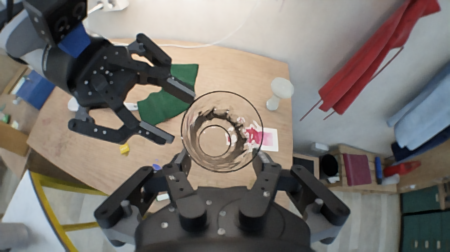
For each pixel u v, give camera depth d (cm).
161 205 27.0
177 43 48.4
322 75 51.7
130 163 29.6
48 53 7.0
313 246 98.1
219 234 5.4
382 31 19.6
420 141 36.9
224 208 6.9
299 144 112.4
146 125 13.2
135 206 7.3
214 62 45.3
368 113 60.9
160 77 14.5
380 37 21.9
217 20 41.8
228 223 6.0
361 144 90.2
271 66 47.9
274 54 49.7
